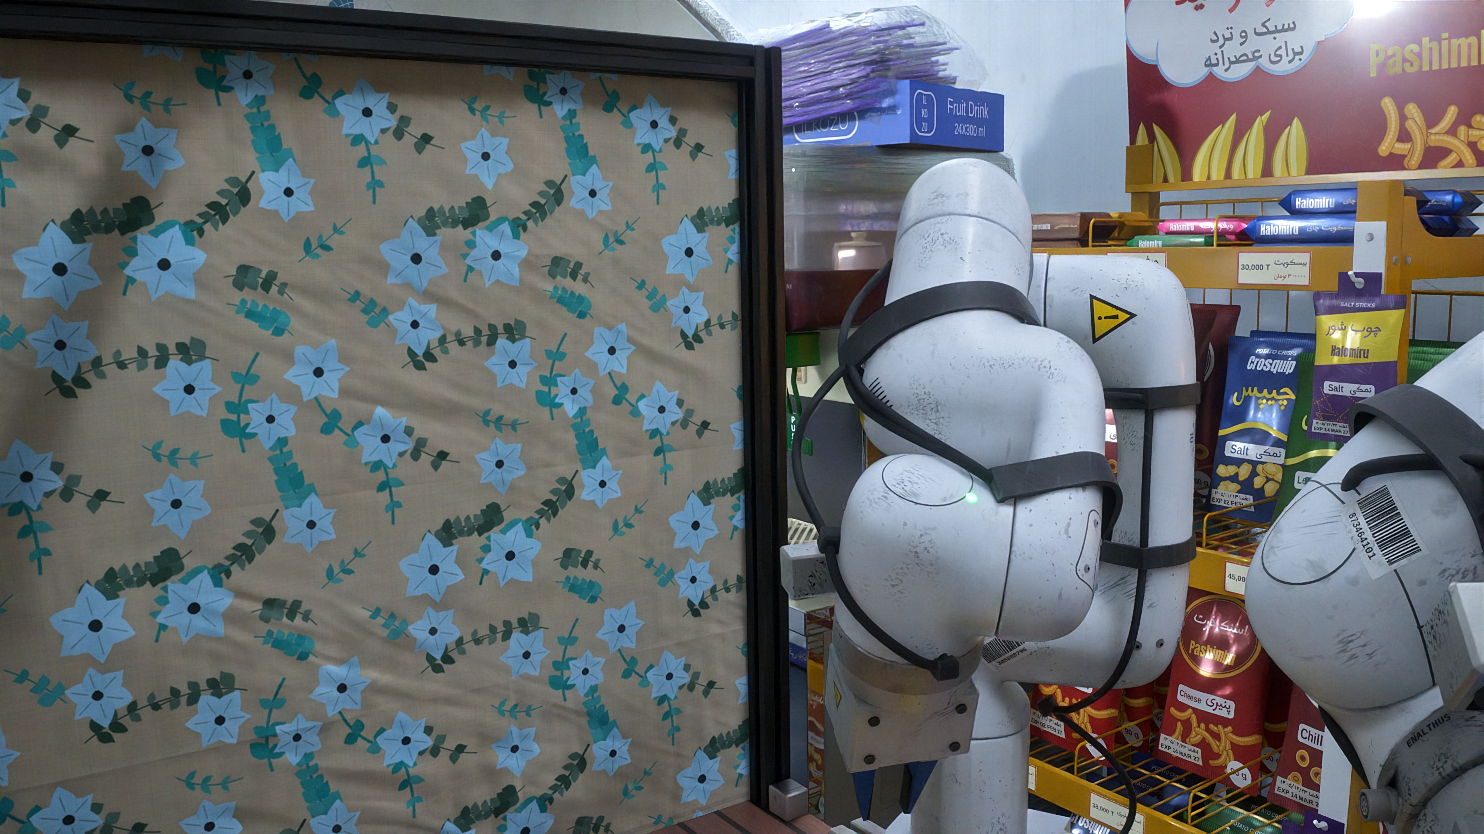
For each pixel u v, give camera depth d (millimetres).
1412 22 1416
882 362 609
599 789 1050
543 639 1003
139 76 782
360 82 866
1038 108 2186
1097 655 722
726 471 1091
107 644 809
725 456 1088
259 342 846
